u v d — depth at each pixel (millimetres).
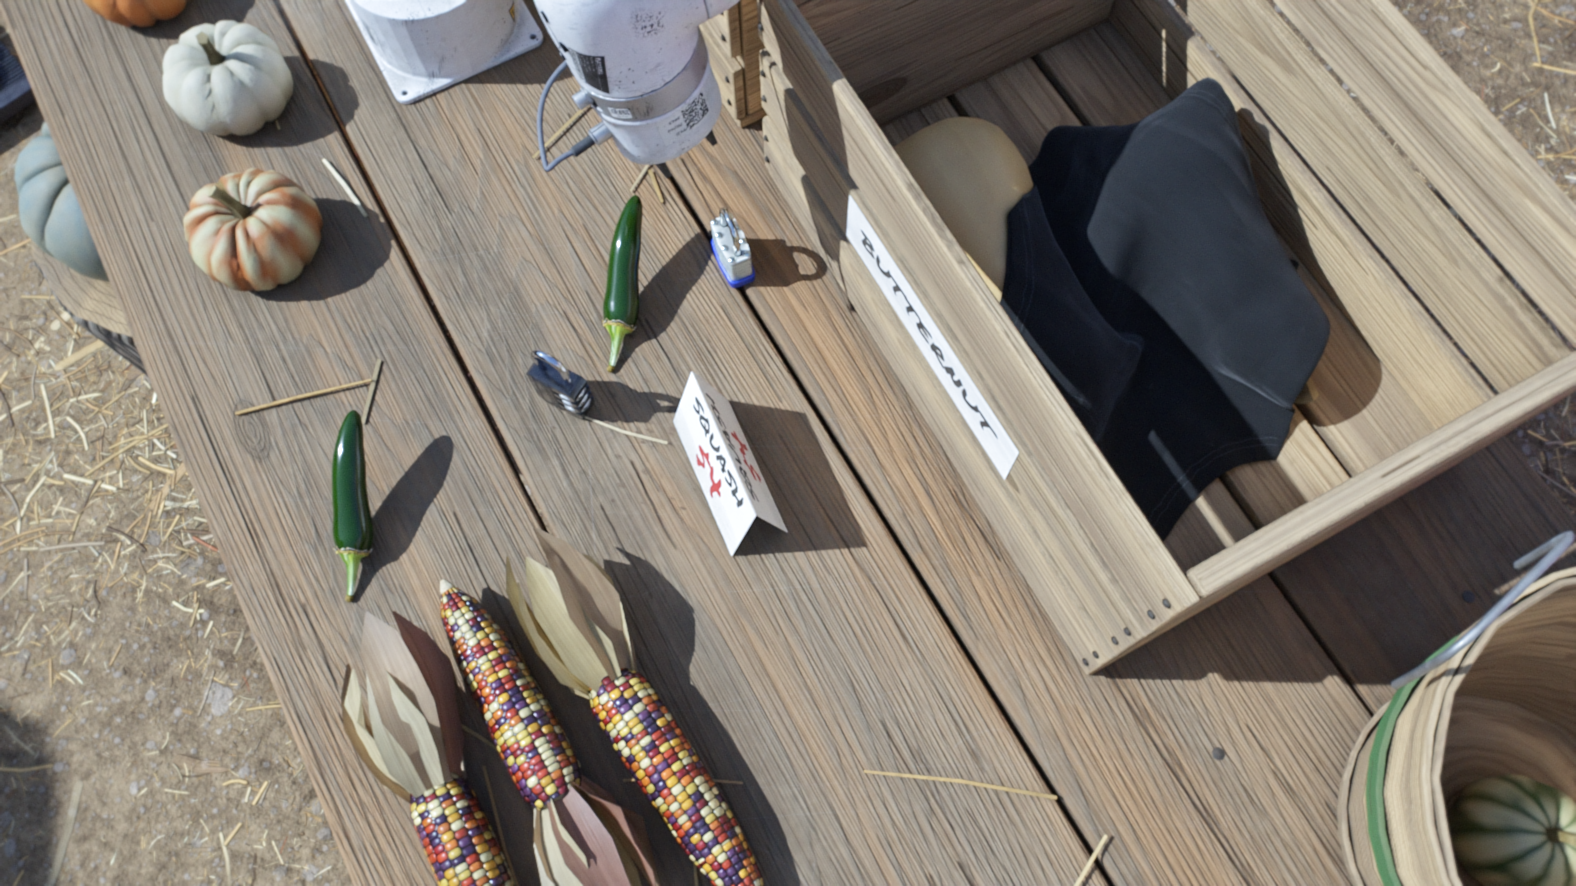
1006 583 785
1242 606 777
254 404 839
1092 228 810
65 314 1878
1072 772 741
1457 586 780
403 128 921
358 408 837
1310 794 734
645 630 777
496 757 749
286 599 788
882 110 877
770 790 740
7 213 1946
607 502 809
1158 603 585
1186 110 779
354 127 922
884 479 812
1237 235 765
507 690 726
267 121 916
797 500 808
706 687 763
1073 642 743
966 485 810
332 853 1582
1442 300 742
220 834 1593
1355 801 688
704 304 862
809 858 725
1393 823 610
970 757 745
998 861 723
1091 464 584
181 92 874
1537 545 789
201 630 1693
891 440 822
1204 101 780
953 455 792
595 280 871
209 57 876
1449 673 574
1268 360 767
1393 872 609
